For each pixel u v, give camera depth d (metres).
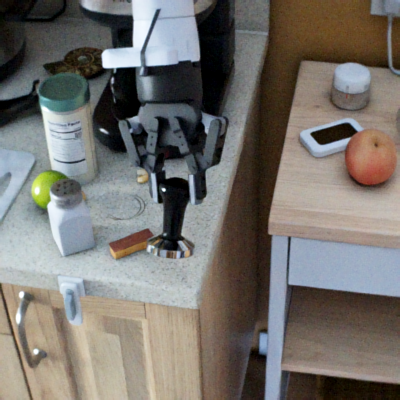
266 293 2.059
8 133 1.383
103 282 1.154
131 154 1.087
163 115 1.056
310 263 1.356
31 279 1.178
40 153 1.344
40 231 1.218
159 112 1.058
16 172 1.298
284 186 1.357
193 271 1.157
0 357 1.377
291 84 1.666
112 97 1.379
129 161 1.324
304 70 1.587
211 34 1.365
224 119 1.038
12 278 1.184
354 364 1.532
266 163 1.804
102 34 1.591
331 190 1.348
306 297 1.650
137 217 1.234
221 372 1.565
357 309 1.625
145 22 1.013
